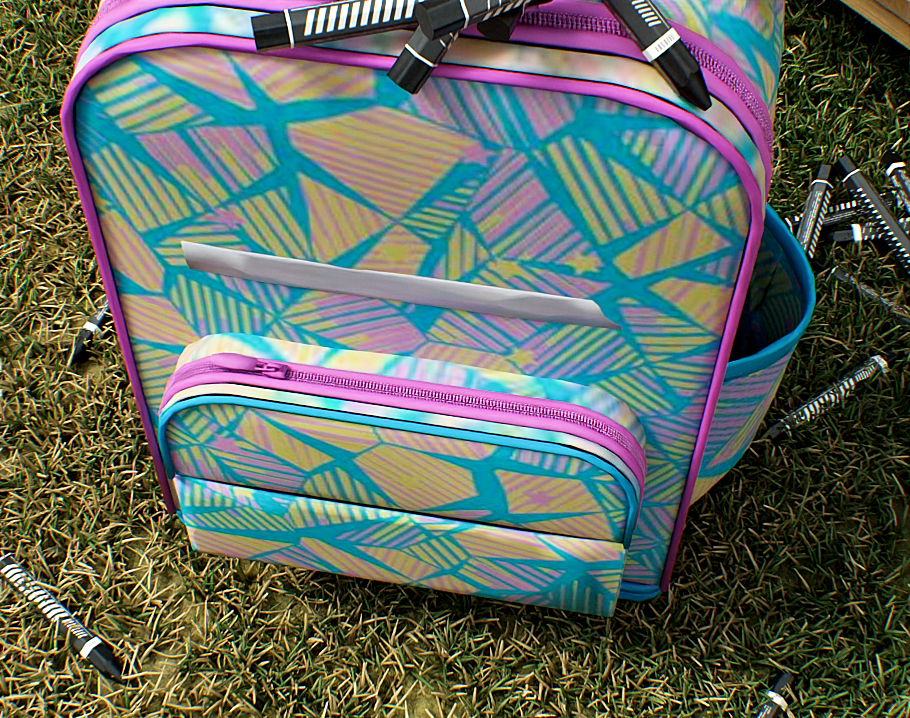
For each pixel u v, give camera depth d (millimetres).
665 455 727
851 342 952
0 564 875
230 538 788
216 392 685
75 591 881
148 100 589
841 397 932
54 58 1085
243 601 860
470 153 580
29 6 1110
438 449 683
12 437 923
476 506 714
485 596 794
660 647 850
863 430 917
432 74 552
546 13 566
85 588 882
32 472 907
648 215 592
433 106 565
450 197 602
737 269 616
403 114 570
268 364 683
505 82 549
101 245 674
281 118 582
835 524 898
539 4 557
